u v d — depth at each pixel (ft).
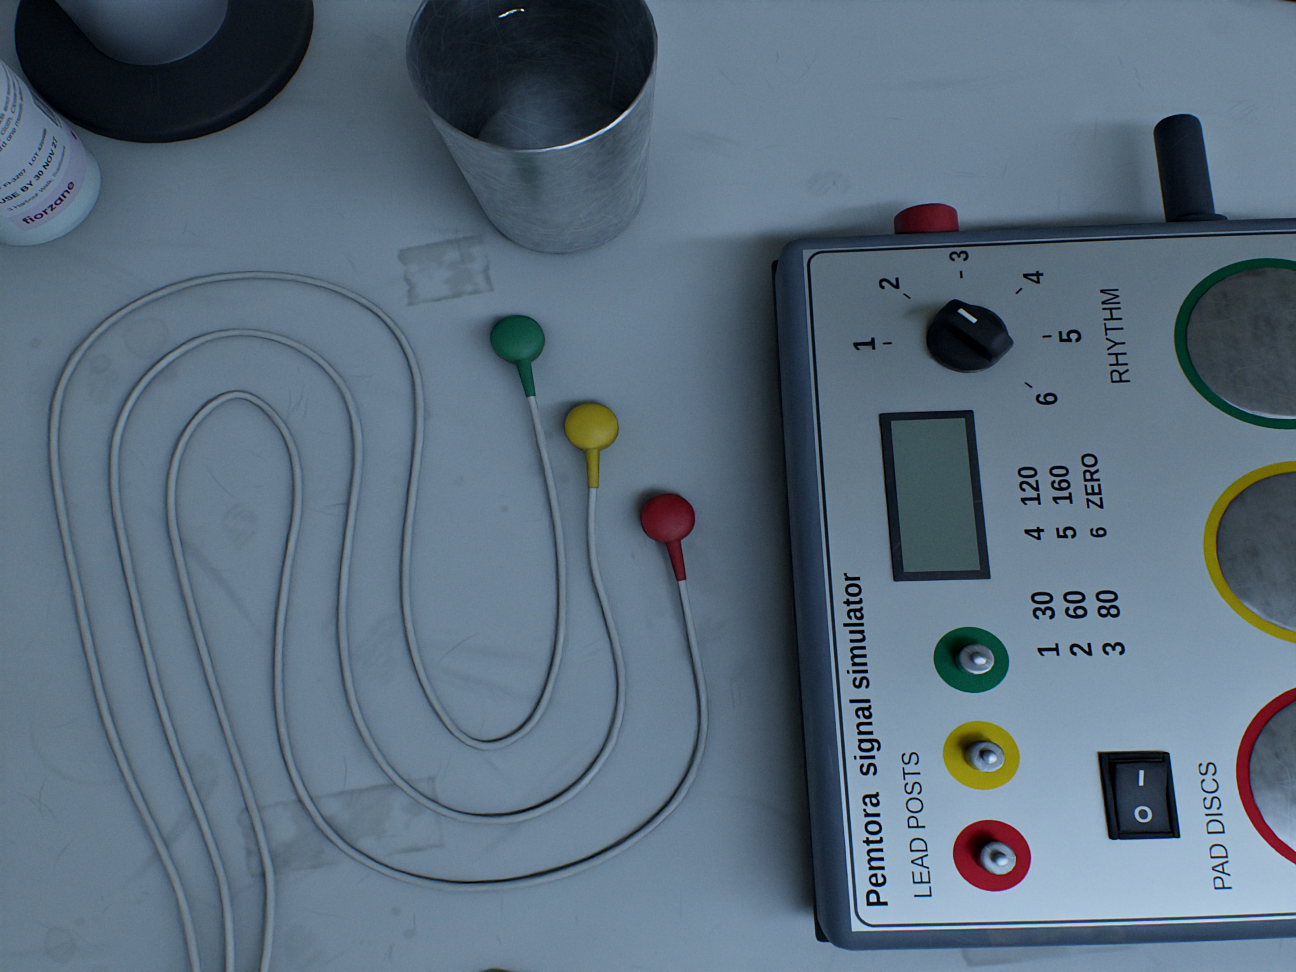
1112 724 1.189
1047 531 1.233
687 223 1.483
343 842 1.323
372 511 1.412
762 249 1.472
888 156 1.495
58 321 1.476
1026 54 1.520
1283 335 1.270
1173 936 1.149
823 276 1.301
